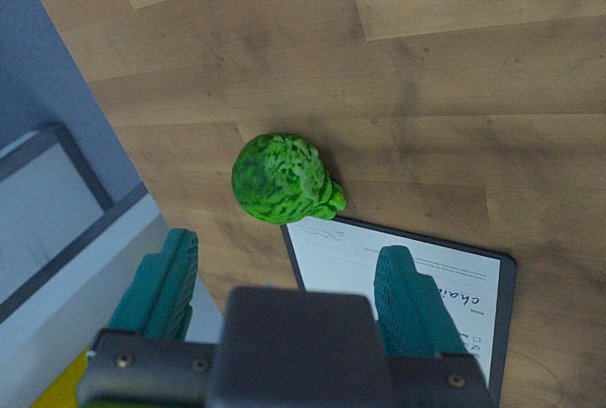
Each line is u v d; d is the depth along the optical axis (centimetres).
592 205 22.1
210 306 102.0
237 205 37.9
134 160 42.1
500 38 19.7
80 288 99.0
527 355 31.0
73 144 225.1
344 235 32.6
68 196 226.1
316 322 9.5
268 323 9.4
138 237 109.7
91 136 213.9
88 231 118.0
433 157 25.3
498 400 35.3
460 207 26.4
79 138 221.3
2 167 200.5
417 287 16.8
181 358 11.3
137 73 34.2
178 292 15.6
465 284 29.4
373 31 22.6
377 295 19.9
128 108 37.5
